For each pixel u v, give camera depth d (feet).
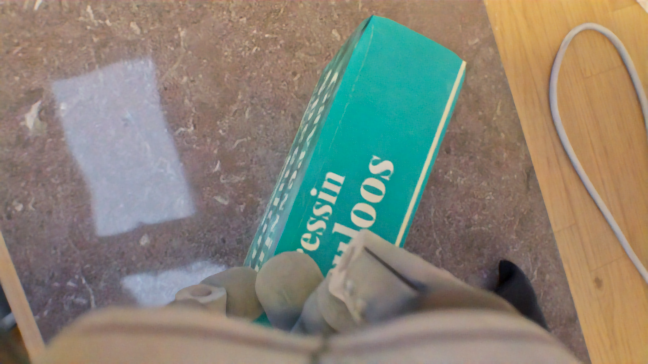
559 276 1.088
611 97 1.132
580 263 1.108
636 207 1.147
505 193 1.056
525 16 1.078
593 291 1.116
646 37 1.157
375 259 0.270
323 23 0.962
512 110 1.062
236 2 0.921
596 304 1.118
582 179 1.100
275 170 0.937
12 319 2.712
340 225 0.597
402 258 0.241
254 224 0.927
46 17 0.843
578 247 1.107
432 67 0.627
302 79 0.951
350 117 0.601
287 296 0.396
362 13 0.981
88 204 0.858
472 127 1.038
